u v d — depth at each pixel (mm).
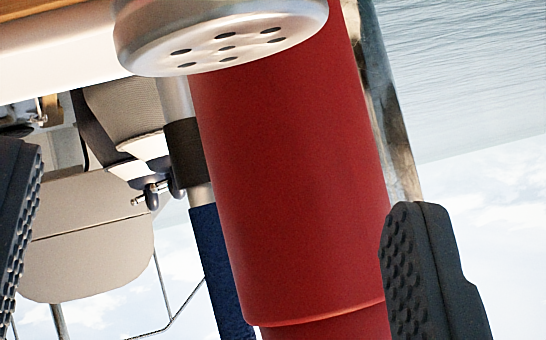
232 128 214
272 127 209
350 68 223
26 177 128
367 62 469
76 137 2104
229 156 216
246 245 217
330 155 211
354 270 210
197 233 537
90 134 1122
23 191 126
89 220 1436
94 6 259
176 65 136
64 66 331
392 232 153
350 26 468
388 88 476
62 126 2009
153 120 875
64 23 257
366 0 478
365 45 470
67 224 1422
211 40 123
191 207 540
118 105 873
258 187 211
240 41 129
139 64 127
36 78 330
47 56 328
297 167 209
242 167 214
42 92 334
